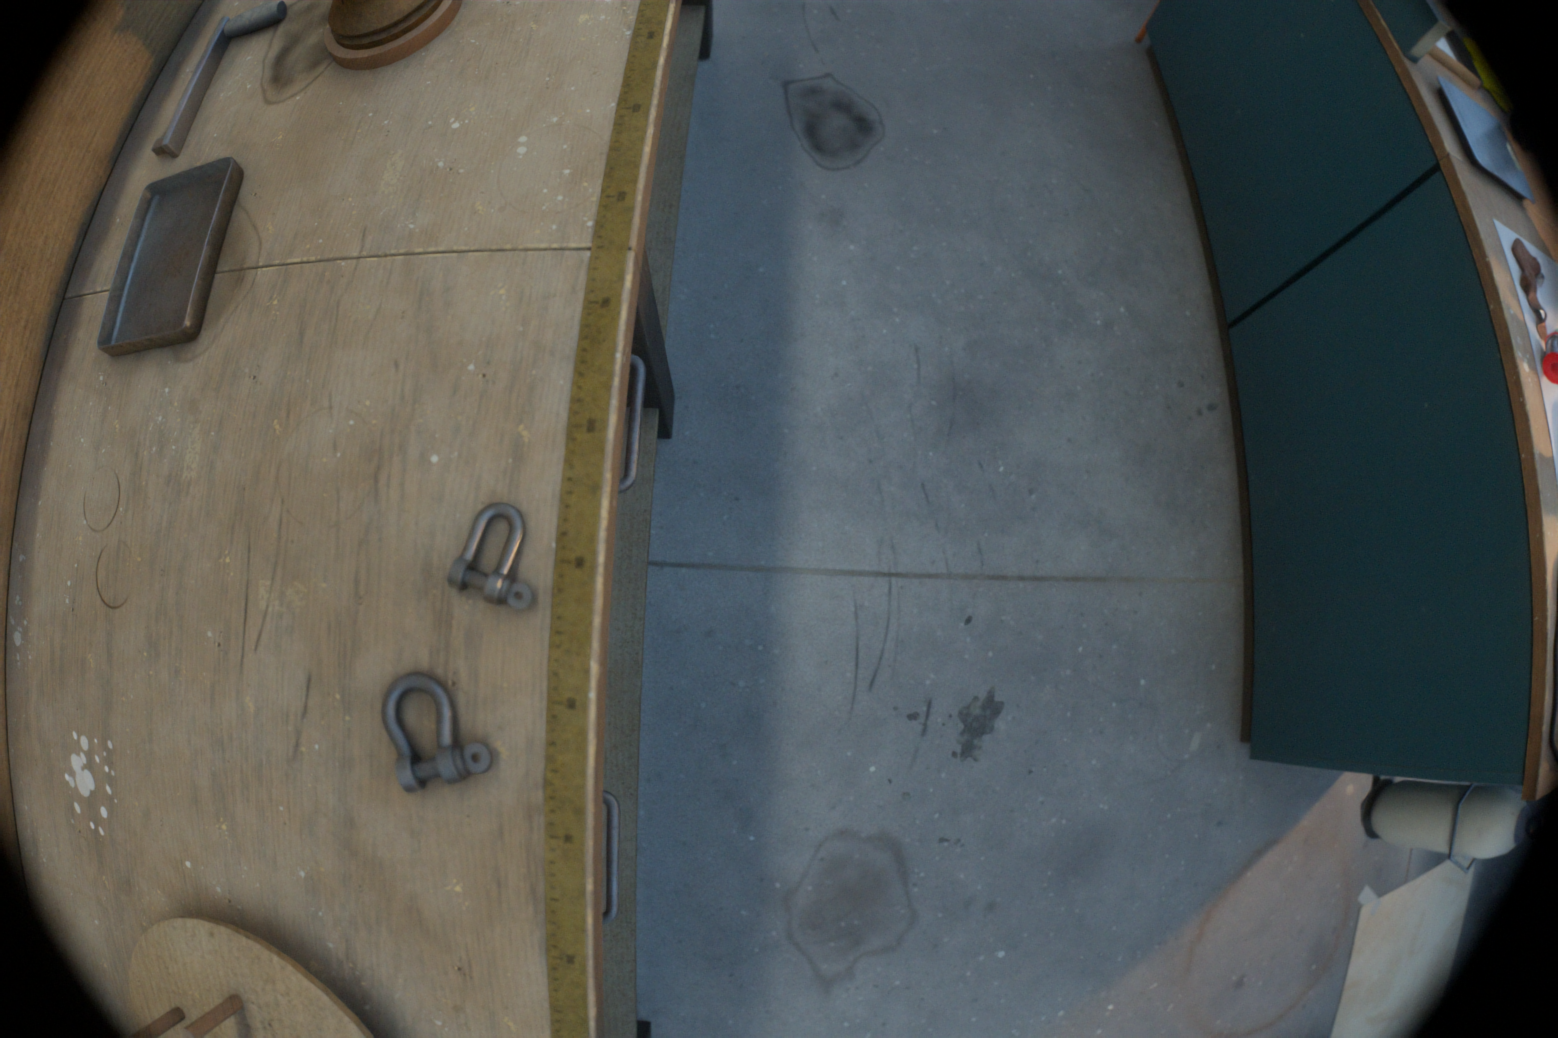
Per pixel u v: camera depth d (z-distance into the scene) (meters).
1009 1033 1.267
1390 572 0.965
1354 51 0.896
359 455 0.543
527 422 0.555
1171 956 1.307
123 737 0.479
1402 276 0.910
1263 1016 1.264
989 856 1.351
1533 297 0.668
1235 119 1.373
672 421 1.473
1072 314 1.584
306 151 0.599
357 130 0.605
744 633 1.419
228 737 0.491
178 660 0.500
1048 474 1.507
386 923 0.472
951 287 1.579
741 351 1.526
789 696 1.400
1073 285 1.599
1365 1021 1.238
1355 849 1.360
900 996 1.284
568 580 0.532
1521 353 0.647
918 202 1.619
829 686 1.407
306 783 0.490
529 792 0.502
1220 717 1.422
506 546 0.523
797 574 1.445
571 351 0.567
